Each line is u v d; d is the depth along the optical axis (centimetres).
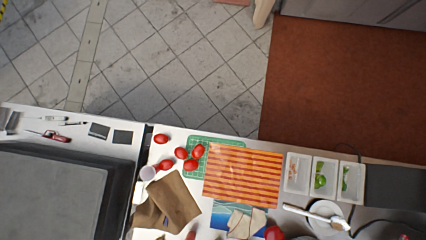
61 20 182.7
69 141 78.2
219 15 176.7
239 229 70.6
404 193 70.2
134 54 175.5
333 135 159.0
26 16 184.7
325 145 158.3
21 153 60.1
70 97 173.0
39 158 58.6
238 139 75.6
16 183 58.1
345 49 167.5
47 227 56.2
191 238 66.4
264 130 161.8
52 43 180.1
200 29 175.8
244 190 73.0
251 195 72.6
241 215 70.3
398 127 157.7
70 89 173.9
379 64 164.6
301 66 167.1
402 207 69.7
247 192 72.8
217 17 176.6
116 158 74.3
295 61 167.9
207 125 164.8
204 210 72.9
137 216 63.4
